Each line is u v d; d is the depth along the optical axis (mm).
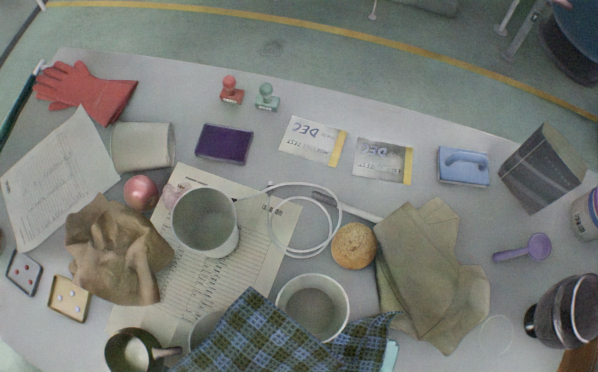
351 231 592
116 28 1977
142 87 738
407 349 551
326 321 563
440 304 543
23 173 663
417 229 621
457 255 609
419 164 673
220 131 683
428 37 1934
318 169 668
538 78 1860
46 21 2061
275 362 464
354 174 664
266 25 1947
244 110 713
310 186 656
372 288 591
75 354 533
